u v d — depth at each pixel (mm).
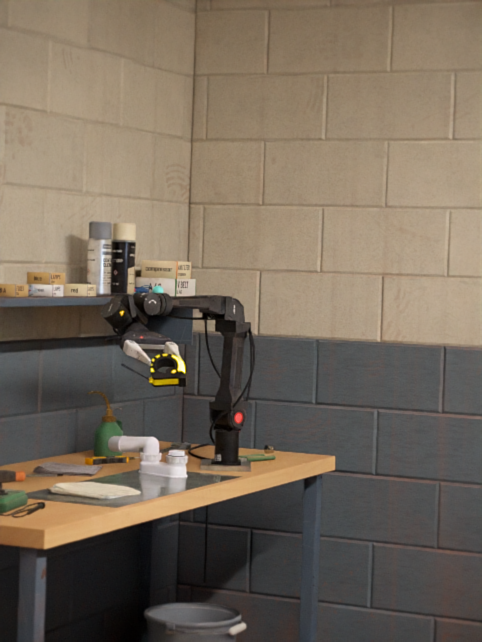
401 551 4875
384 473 4894
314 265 4975
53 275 4152
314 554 4657
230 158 5086
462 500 4795
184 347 5169
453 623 4813
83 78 4528
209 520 5137
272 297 5035
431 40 4810
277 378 5032
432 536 4834
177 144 5062
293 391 5011
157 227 4967
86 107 4550
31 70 4284
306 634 4669
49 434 4447
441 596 4826
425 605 4847
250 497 5077
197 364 5149
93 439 4668
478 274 4763
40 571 3300
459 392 4793
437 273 4815
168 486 3927
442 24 4796
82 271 4571
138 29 4802
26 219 4293
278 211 5022
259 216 5049
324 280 4963
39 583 3298
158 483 3974
